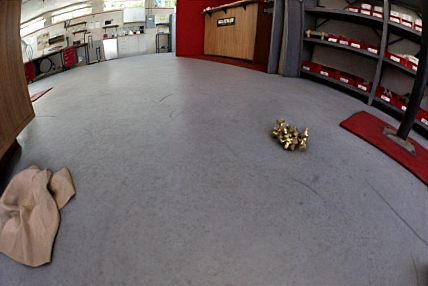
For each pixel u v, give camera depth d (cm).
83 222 19.1
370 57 102.6
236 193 27.2
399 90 88.8
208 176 30.4
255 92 83.2
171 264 16.6
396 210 20.3
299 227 21.3
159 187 27.3
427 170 28.5
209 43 348.2
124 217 21.5
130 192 25.7
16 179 17.5
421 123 61.4
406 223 16.8
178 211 23.6
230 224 22.2
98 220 20.1
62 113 56.6
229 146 39.1
